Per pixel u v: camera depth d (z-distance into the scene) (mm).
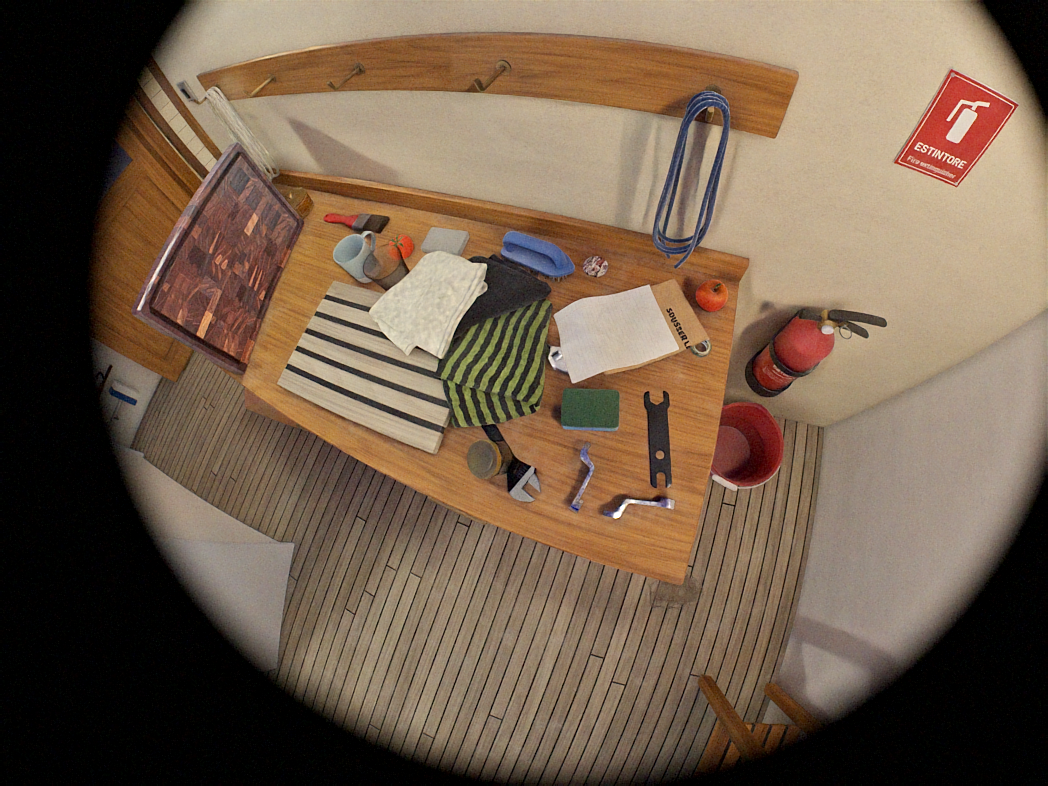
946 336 663
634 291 731
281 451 1384
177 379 1538
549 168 673
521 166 690
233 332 648
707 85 430
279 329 732
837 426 1263
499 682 947
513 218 803
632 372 657
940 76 303
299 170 939
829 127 428
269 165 966
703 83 430
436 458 590
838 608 817
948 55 279
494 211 802
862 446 1057
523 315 687
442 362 609
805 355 708
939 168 394
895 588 644
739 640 988
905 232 508
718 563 1143
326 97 655
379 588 1114
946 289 561
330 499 1287
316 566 1138
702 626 1030
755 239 656
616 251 790
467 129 644
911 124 370
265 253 754
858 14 297
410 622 1053
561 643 1026
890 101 361
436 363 648
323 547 1182
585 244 804
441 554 1193
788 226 601
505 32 454
